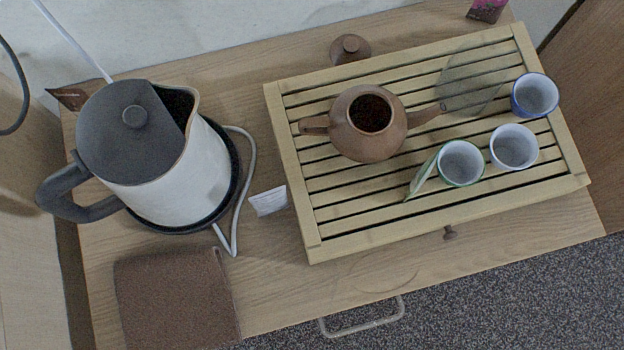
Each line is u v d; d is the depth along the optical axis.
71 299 0.736
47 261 0.694
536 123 0.712
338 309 0.699
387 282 0.709
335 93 0.719
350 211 0.675
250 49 0.800
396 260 0.718
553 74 1.104
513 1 0.915
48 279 0.684
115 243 0.717
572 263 1.442
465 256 0.721
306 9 0.764
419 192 0.684
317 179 0.686
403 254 0.720
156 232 0.722
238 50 0.799
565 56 1.047
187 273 0.676
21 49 0.674
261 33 0.792
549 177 0.744
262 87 0.783
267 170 0.749
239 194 0.739
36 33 0.652
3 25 0.622
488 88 0.725
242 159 0.753
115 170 0.515
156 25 0.703
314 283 0.707
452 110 0.769
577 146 1.085
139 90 0.533
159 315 0.673
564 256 1.447
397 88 0.723
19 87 0.748
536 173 0.693
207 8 0.698
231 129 0.756
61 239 0.754
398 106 0.645
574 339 1.388
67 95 0.655
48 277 0.686
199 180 0.599
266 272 0.710
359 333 1.383
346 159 0.694
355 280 0.709
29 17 0.621
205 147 0.591
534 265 1.439
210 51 0.801
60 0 0.609
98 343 0.682
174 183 0.555
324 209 0.675
